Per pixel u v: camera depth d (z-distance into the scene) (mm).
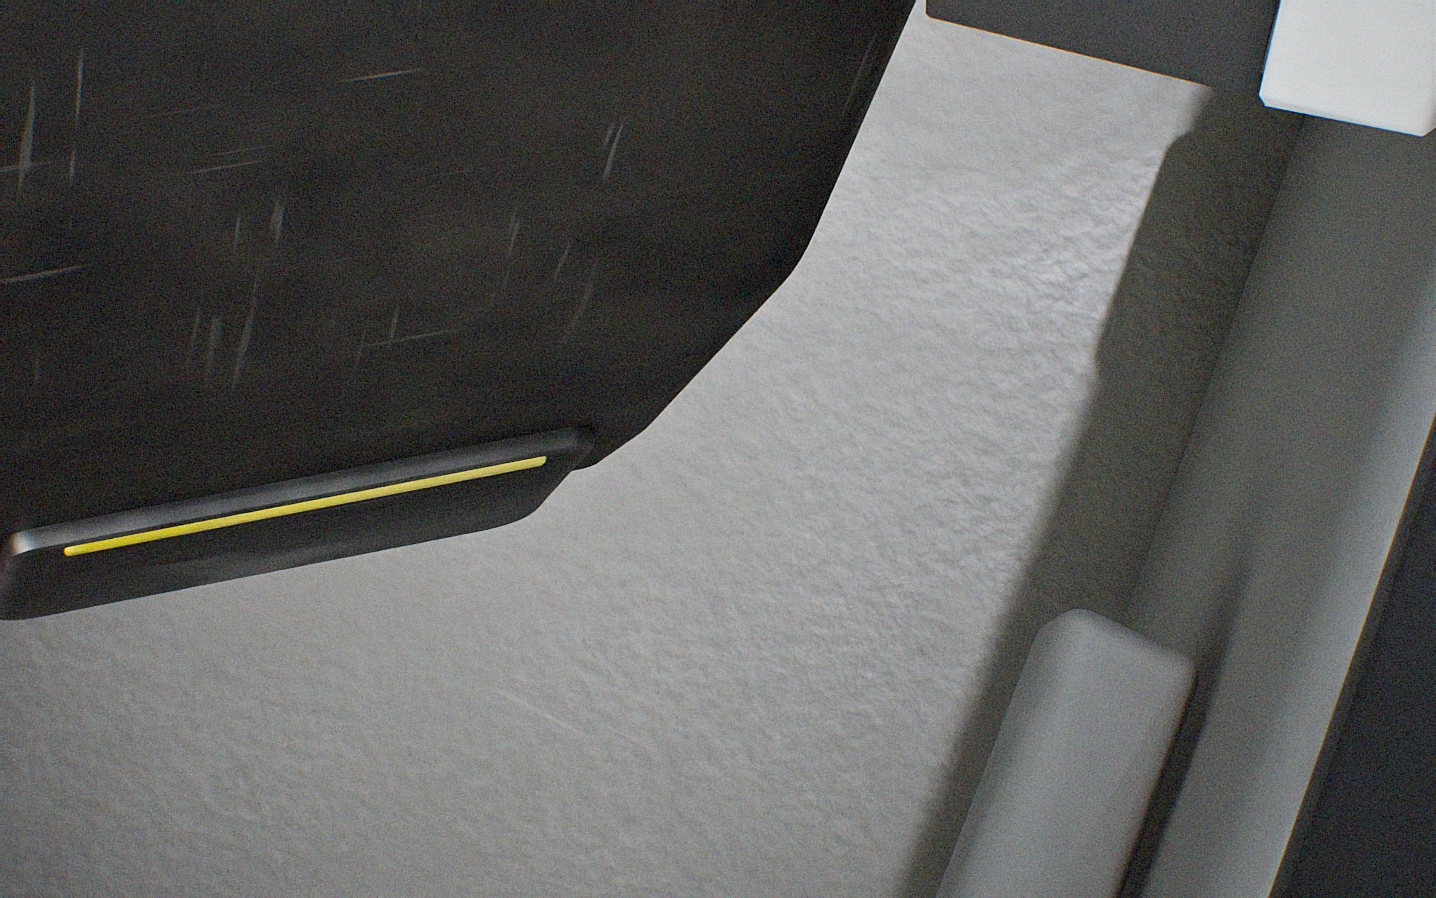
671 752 226
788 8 105
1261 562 184
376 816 220
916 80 241
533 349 120
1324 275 203
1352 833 202
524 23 101
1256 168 245
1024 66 243
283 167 104
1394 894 202
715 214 115
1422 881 203
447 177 107
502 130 106
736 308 122
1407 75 96
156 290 108
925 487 234
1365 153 206
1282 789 162
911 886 227
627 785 225
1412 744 205
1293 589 171
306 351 115
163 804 218
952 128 241
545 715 224
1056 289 239
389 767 221
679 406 231
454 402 125
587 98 106
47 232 103
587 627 226
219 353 113
